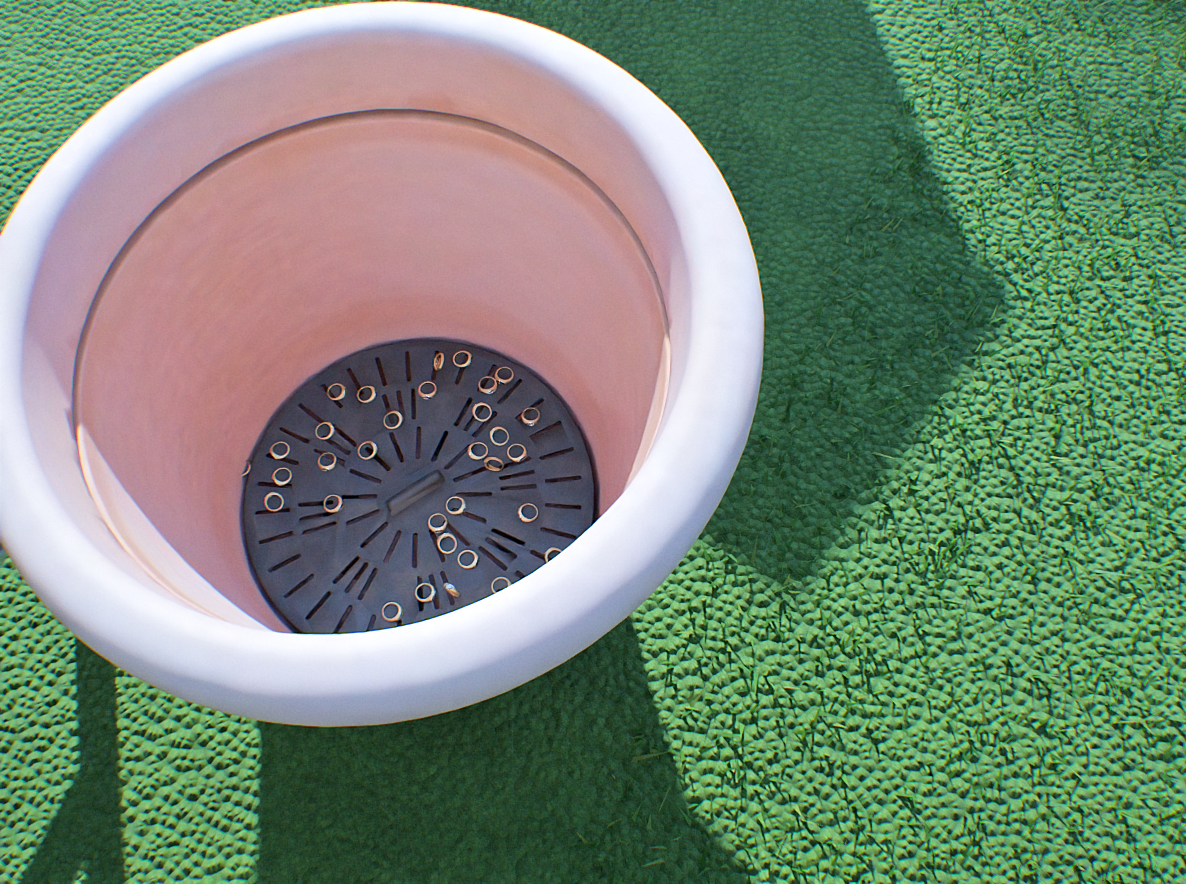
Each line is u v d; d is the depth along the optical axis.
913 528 1.265
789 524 1.266
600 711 1.183
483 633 0.703
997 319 1.355
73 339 0.871
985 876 1.113
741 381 0.779
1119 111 1.512
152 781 1.146
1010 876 1.113
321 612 1.120
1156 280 1.395
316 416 1.277
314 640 0.704
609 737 1.172
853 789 1.151
